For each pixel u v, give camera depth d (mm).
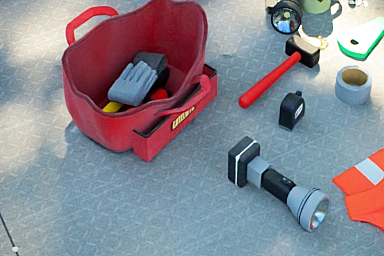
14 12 2784
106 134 2279
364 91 2455
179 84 2528
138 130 2303
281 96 2507
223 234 2173
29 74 2583
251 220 2202
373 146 2370
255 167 2224
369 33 2666
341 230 2177
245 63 2605
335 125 2426
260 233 2174
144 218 2210
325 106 2477
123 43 2513
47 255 2136
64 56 2303
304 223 2133
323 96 2505
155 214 2219
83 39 2363
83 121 2342
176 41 2555
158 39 2580
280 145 2377
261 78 2560
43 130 2426
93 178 2303
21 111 2478
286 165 2327
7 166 2336
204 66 2459
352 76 2526
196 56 2522
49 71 2591
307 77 2560
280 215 2212
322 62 2604
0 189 2281
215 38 2685
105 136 2287
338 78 2481
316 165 2326
